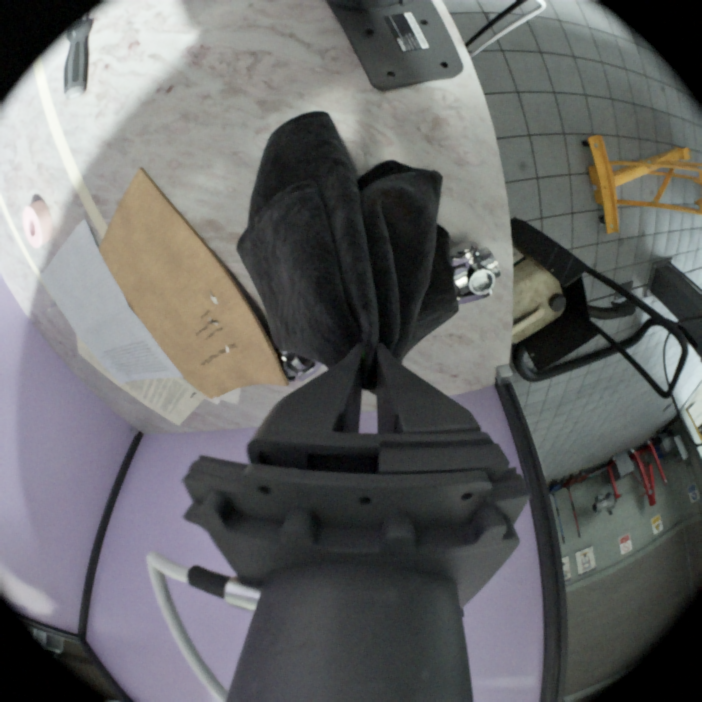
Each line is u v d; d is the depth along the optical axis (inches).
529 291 27.08
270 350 10.01
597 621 49.79
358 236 5.22
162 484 16.23
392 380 3.40
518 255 29.63
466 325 10.37
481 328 10.41
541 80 16.97
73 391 15.78
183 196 7.00
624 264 35.10
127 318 10.70
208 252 8.39
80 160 4.80
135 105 4.07
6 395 8.01
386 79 4.30
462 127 5.29
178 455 18.17
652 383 14.95
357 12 2.68
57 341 13.10
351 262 5.19
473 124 5.15
